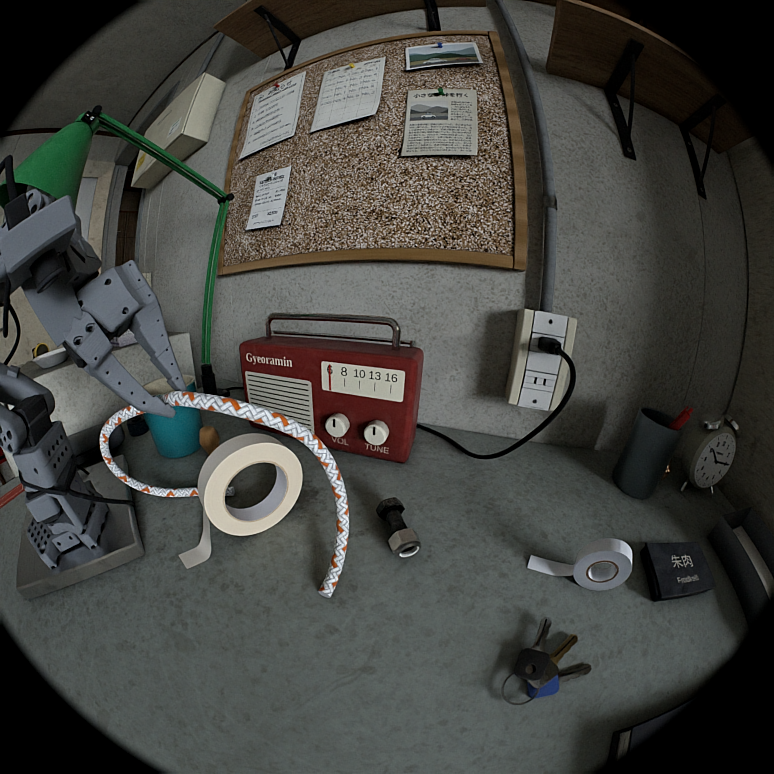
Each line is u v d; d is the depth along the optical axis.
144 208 0.540
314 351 0.277
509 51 0.135
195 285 0.511
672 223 0.156
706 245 0.127
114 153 0.588
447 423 0.391
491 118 0.210
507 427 0.357
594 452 0.297
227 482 0.151
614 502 0.194
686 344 0.200
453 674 0.077
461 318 0.338
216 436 0.222
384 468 0.285
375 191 0.307
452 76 0.193
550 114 0.178
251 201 0.377
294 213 0.358
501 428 0.361
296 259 0.377
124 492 0.155
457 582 0.146
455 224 0.289
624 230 0.205
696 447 0.151
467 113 0.218
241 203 0.385
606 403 0.287
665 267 0.189
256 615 0.109
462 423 0.382
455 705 0.055
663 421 0.195
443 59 0.177
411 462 0.297
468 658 0.086
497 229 0.272
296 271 0.403
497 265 0.283
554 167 0.217
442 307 0.342
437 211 0.290
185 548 0.143
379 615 0.122
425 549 0.179
